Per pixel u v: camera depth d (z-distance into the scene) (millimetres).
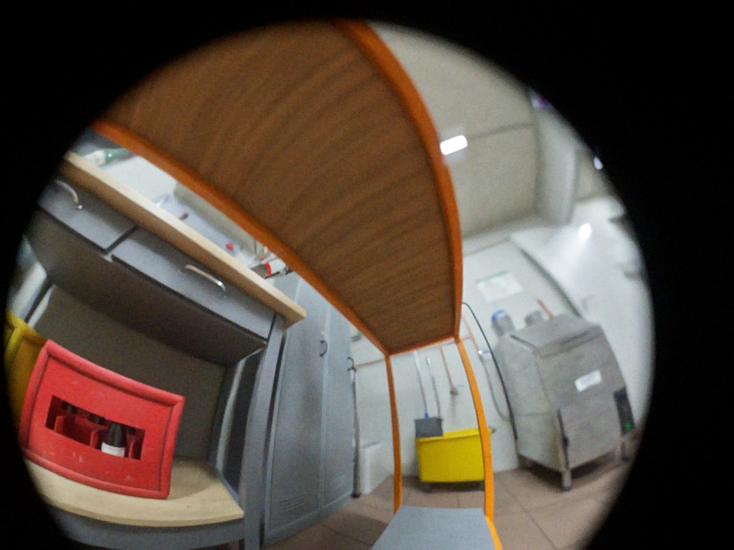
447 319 444
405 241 246
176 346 505
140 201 138
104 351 294
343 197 188
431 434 796
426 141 87
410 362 1415
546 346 363
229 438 681
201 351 537
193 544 118
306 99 62
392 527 201
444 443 692
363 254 282
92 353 245
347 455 771
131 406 182
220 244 890
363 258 290
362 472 828
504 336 659
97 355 264
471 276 1243
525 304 794
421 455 748
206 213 806
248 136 96
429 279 317
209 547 196
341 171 152
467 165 699
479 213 1091
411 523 201
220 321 358
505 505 264
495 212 992
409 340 579
